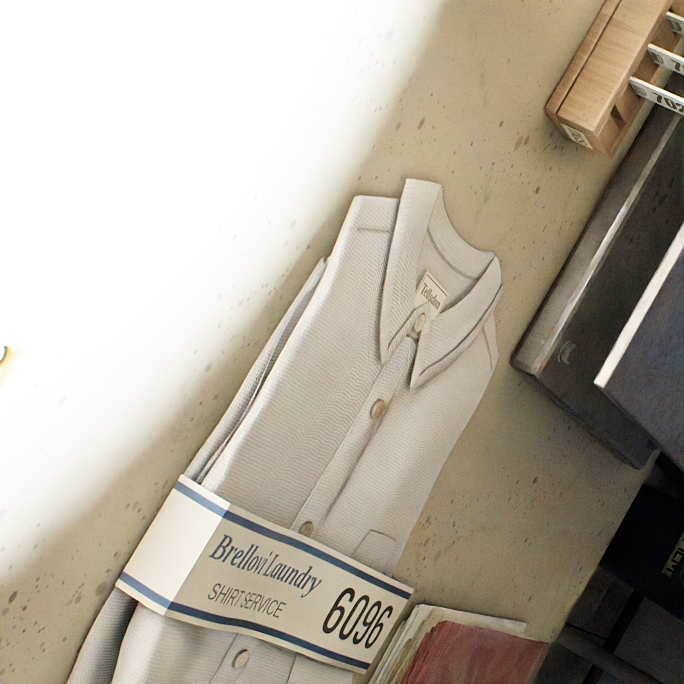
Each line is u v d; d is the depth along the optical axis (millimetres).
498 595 1086
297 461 733
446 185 760
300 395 698
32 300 546
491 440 951
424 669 957
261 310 671
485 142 774
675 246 869
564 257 920
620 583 4583
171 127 567
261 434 686
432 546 947
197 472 674
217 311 644
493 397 924
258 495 714
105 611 666
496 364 906
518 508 1042
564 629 2753
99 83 526
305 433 723
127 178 559
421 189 732
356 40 641
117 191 558
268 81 604
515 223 844
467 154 764
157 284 602
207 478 666
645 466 1241
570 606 1239
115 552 660
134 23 527
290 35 602
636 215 927
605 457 1147
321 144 654
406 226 733
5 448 569
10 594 611
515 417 967
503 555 1058
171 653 681
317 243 685
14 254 528
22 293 540
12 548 599
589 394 996
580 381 972
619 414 1063
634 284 976
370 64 658
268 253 656
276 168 634
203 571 670
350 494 790
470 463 939
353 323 715
